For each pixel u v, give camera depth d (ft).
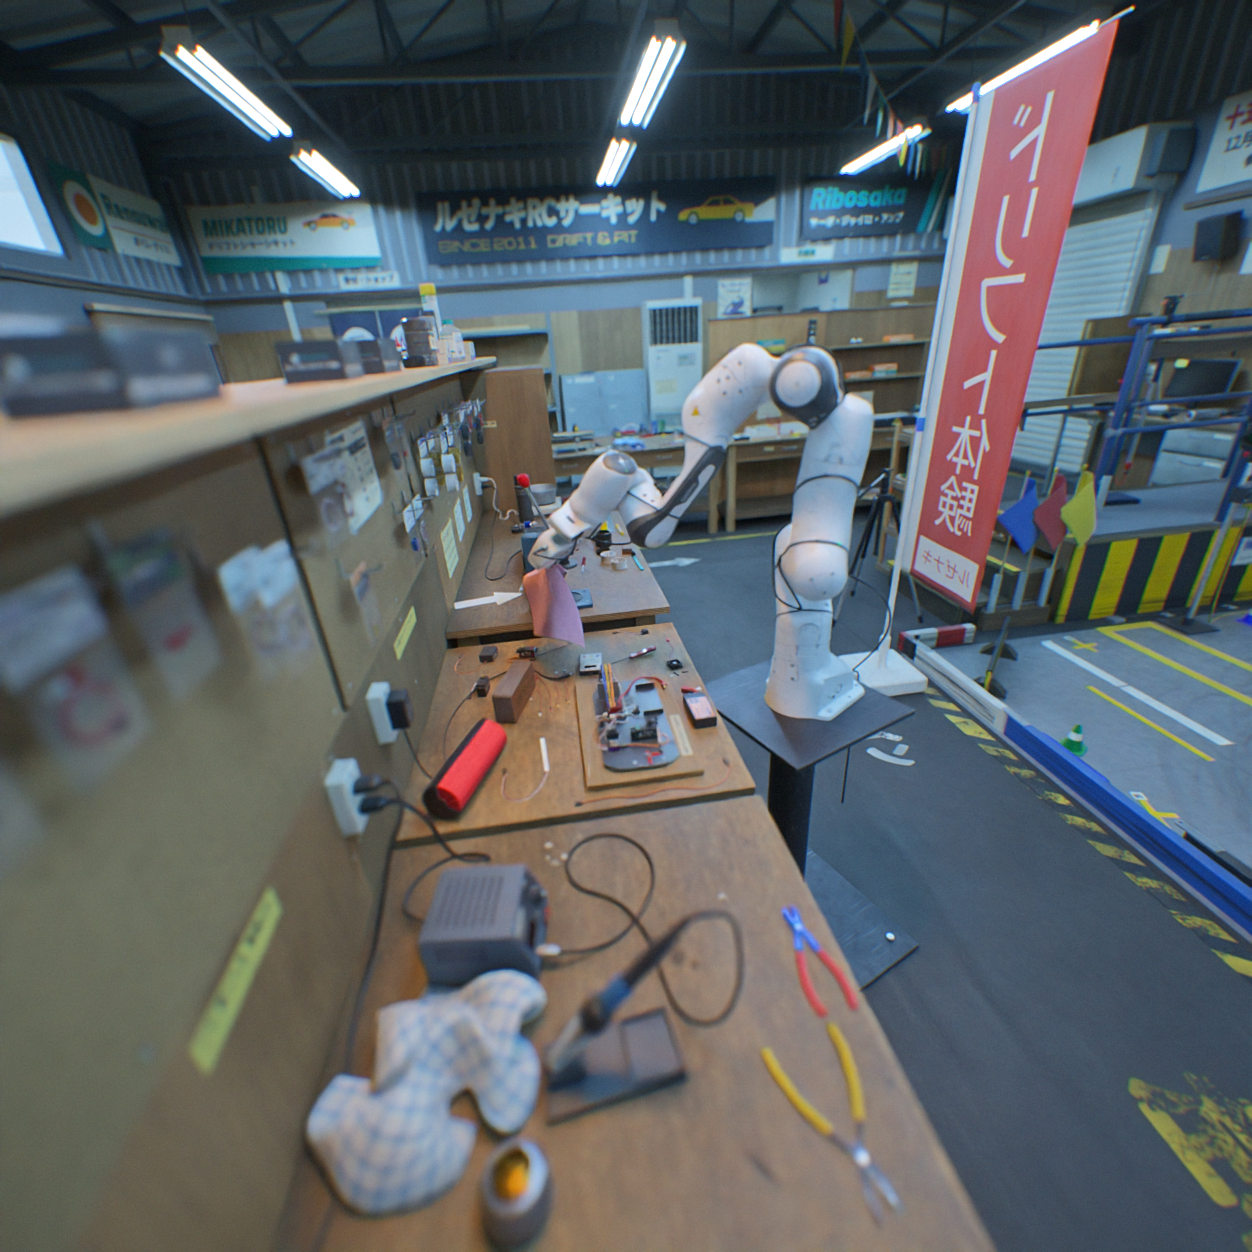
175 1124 1.407
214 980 1.601
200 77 10.037
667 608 5.334
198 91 15.259
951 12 15.573
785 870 2.789
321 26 12.738
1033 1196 3.548
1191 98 13.872
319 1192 1.829
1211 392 13.815
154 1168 1.332
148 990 1.370
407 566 4.140
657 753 3.480
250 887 1.814
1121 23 15.376
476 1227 1.731
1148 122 14.835
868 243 20.847
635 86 11.679
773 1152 1.840
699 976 2.355
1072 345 10.313
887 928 5.105
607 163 16.222
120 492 1.465
